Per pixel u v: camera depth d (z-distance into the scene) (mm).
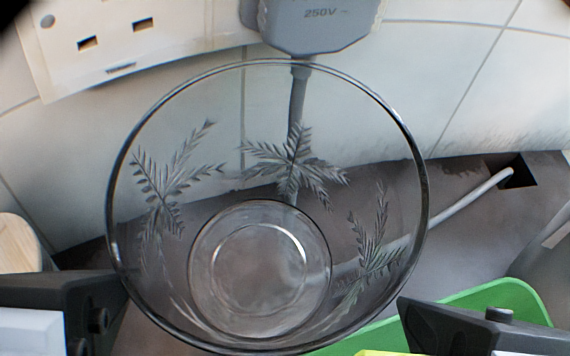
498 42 234
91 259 276
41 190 202
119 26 107
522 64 262
